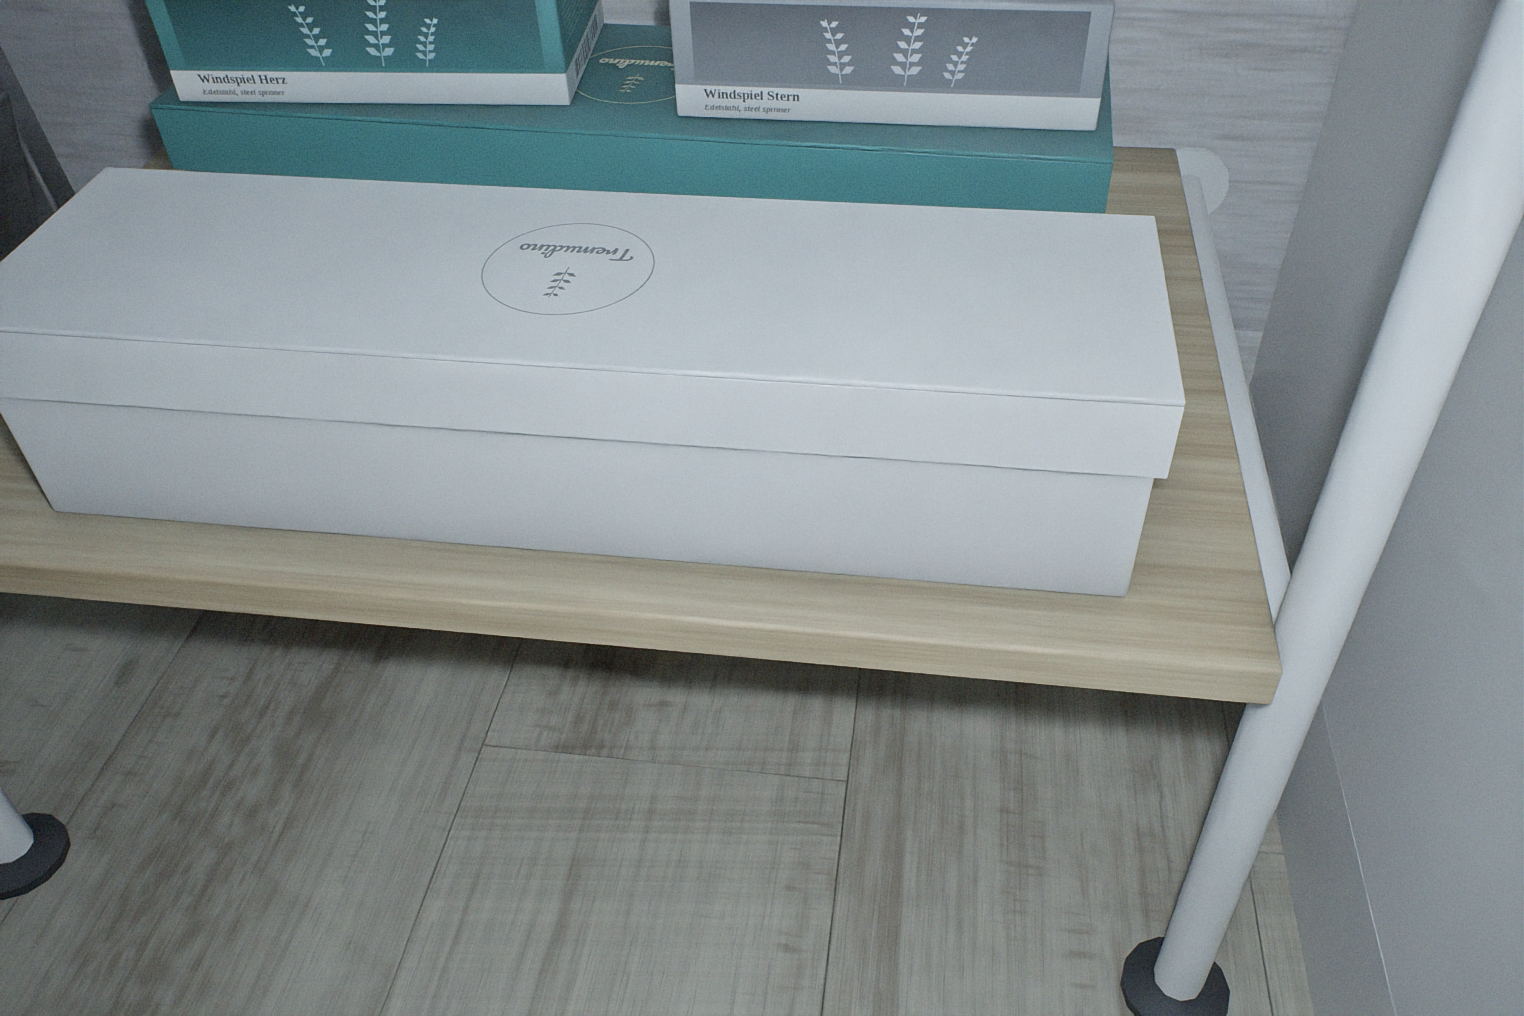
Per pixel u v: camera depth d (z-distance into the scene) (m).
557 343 0.409
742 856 0.650
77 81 0.763
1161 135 0.691
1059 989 0.593
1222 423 0.509
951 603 0.439
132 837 0.669
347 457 0.446
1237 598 0.438
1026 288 0.426
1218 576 0.446
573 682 0.738
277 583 0.456
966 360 0.396
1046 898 0.628
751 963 0.606
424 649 0.761
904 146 0.504
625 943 0.616
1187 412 0.514
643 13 0.686
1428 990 0.461
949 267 0.437
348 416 0.429
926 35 0.492
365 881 0.645
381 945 0.619
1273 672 0.414
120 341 0.421
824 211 0.468
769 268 0.439
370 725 0.719
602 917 0.626
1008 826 0.659
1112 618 0.432
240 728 0.720
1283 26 0.645
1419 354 0.340
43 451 0.466
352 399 0.424
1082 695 0.721
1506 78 0.292
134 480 0.469
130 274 0.447
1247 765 0.465
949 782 0.680
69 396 0.441
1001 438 0.397
